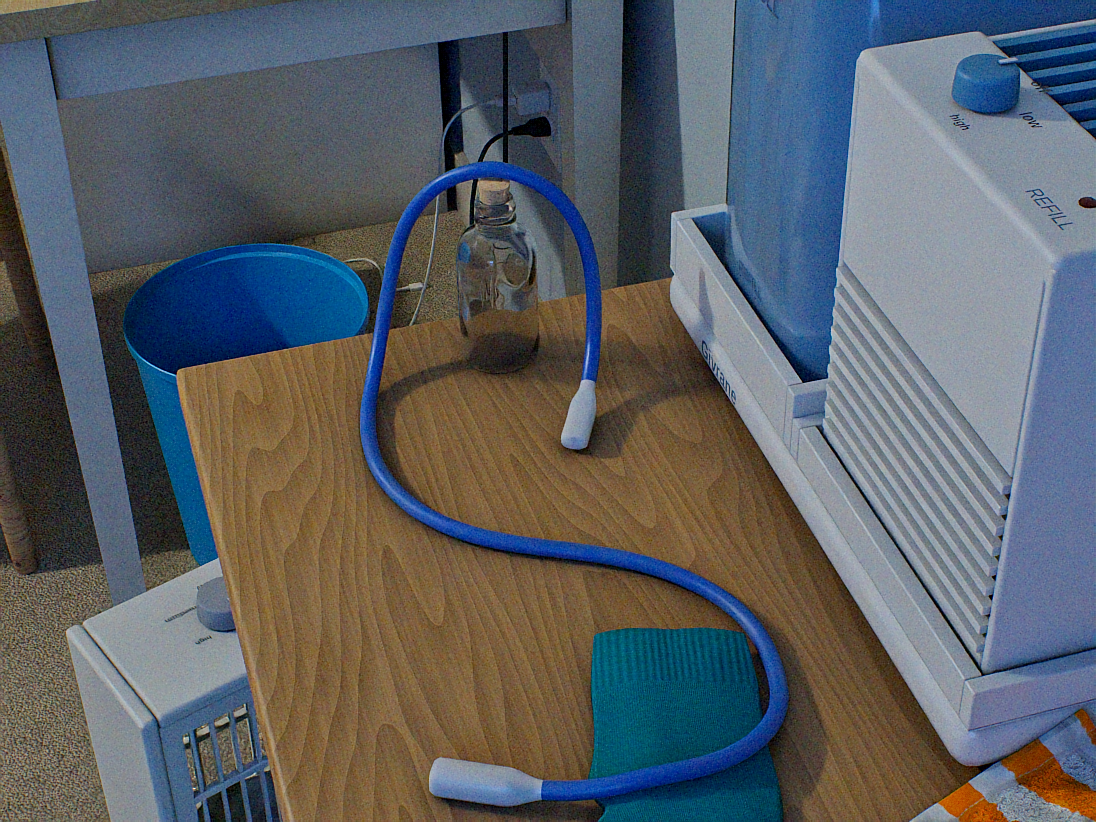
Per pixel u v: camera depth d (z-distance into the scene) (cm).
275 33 161.2
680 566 84.7
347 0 161.3
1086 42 74.3
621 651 78.7
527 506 88.1
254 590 84.0
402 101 254.6
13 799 184.4
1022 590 70.3
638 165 183.8
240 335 211.1
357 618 82.5
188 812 124.2
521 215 236.0
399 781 75.2
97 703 124.6
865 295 76.9
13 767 187.6
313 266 205.2
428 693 78.9
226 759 187.9
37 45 154.2
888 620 78.2
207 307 207.7
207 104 246.6
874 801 74.0
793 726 77.1
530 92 207.4
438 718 77.8
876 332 76.6
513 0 165.8
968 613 72.4
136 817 128.2
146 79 160.3
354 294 201.4
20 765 187.8
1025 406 65.2
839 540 82.0
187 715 119.4
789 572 84.3
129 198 251.3
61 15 151.1
